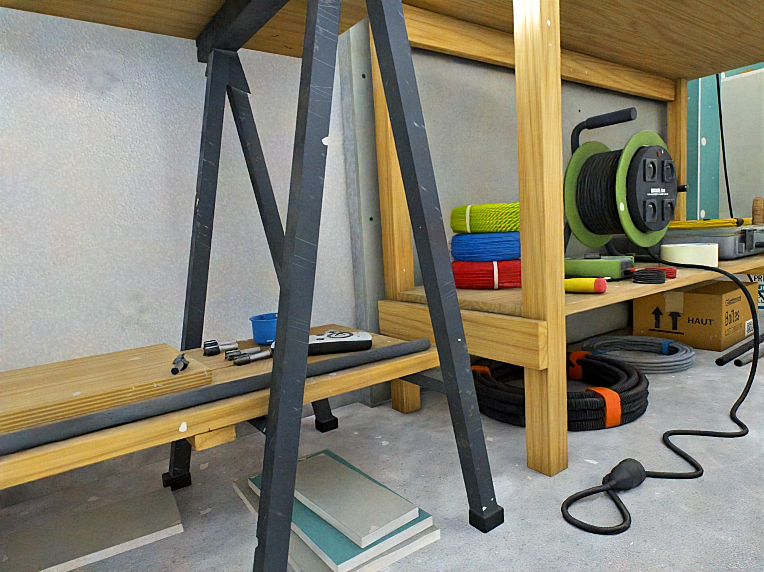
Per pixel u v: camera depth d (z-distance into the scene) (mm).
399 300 994
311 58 475
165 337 864
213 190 774
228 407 487
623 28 1190
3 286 727
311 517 625
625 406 899
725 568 527
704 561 539
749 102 1936
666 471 732
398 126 515
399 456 833
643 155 1079
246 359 636
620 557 554
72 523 667
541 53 668
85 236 785
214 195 775
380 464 808
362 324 1073
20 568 578
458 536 608
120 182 810
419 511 624
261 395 508
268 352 659
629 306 1670
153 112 833
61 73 755
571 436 870
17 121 727
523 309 740
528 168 704
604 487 666
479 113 1198
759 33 1280
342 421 1003
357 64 988
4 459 388
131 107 813
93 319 798
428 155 524
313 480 694
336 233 1056
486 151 1220
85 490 781
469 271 955
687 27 1208
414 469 784
